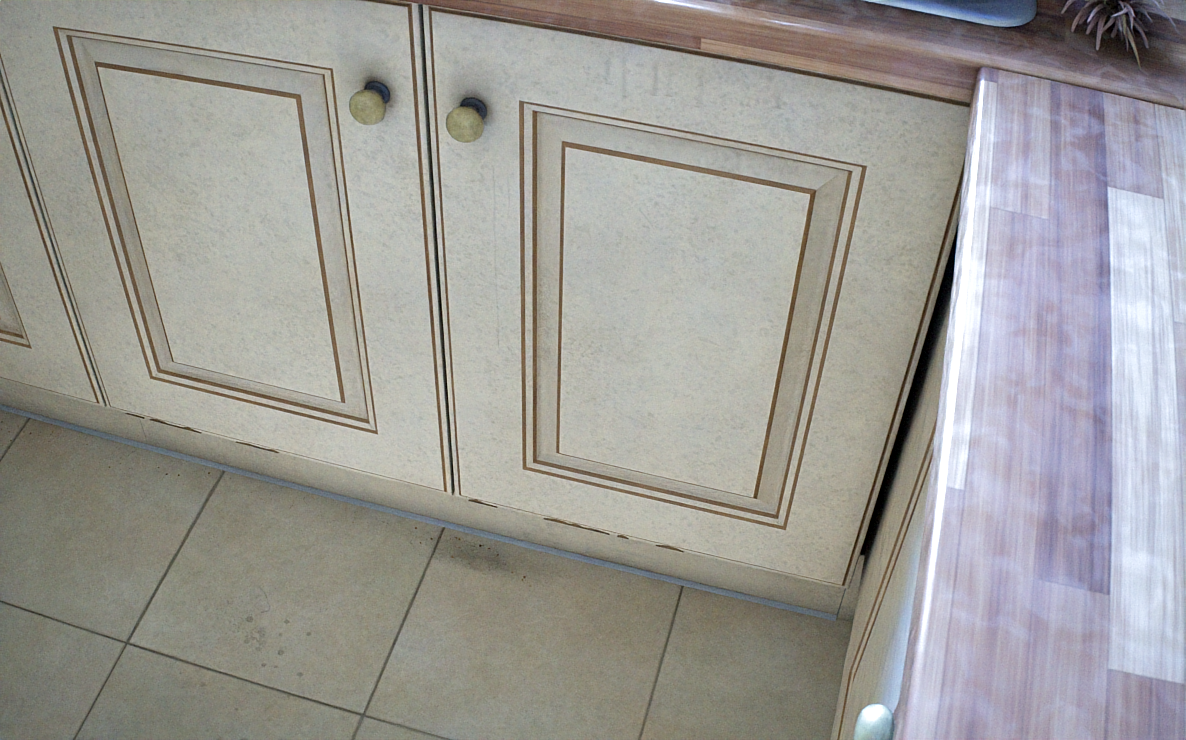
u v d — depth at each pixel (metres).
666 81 1.135
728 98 1.129
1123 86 0.986
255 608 1.715
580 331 1.384
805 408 1.373
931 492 0.737
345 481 1.806
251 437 1.691
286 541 1.790
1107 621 0.652
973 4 1.054
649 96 1.151
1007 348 0.786
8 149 1.437
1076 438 0.737
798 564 1.554
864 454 1.390
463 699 1.629
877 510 1.555
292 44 1.221
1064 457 0.727
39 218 1.510
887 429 1.354
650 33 1.071
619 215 1.258
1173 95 0.980
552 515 1.622
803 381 1.354
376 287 1.424
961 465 0.723
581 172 1.235
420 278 1.395
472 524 1.791
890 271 1.210
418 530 1.807
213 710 1.609
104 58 1.307
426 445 1.595
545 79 1.170
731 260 1.258
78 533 1.791
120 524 1.804
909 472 1.230
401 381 1.523
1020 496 0.708
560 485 1.575
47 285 1.593
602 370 1.416
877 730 0.769
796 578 1.674
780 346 1.318
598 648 1.682
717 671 1.660
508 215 1.297
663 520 1.567
